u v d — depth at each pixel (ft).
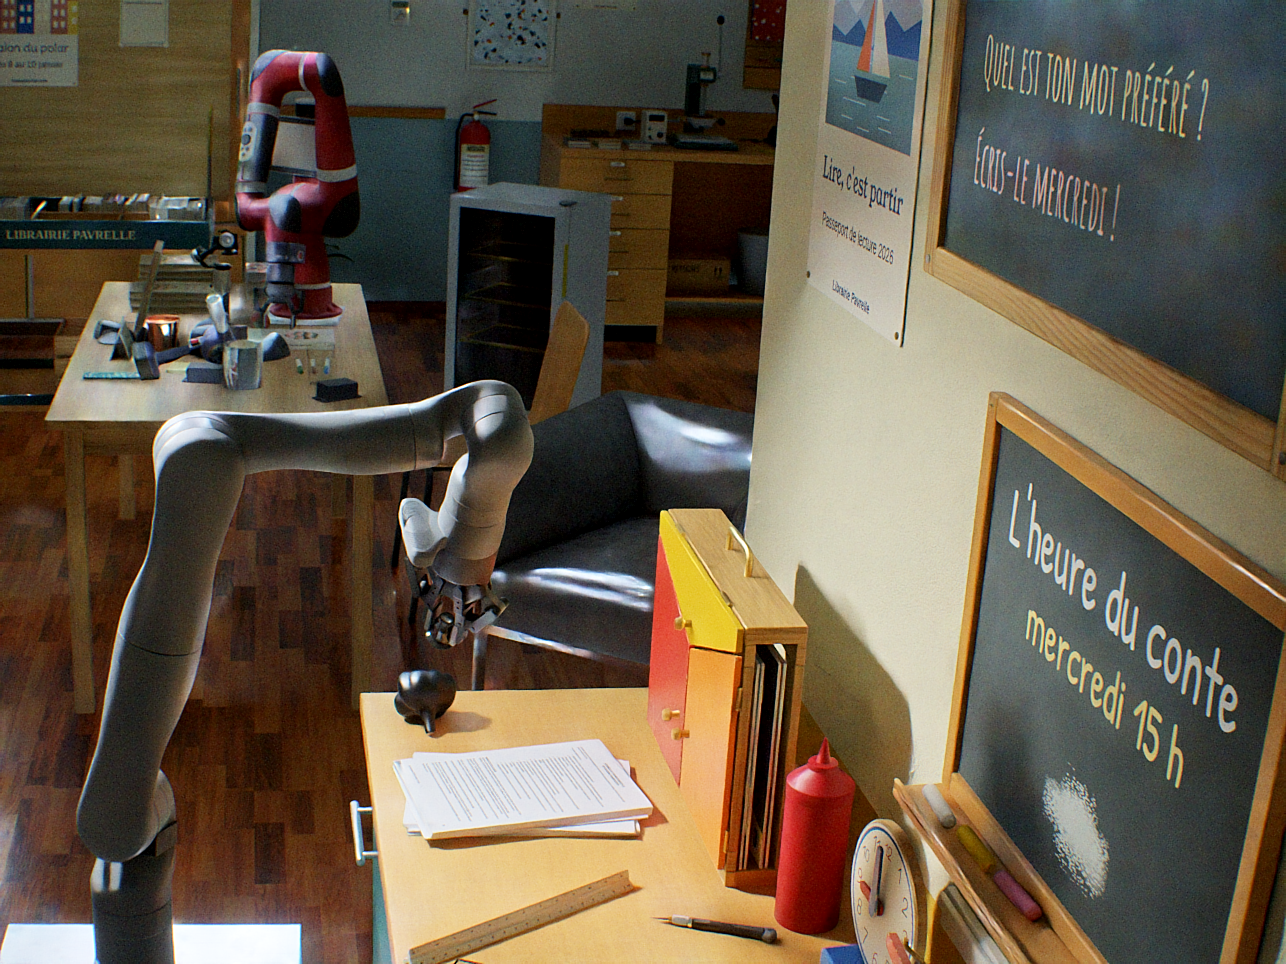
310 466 6.187
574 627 13.475
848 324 7.699
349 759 13.670
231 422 6.119
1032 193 5.734
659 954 6.751
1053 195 5.578
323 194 15.903
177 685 6.162
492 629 13.881
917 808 6.172
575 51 28.210
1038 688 5.670
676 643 7.955
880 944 6.440
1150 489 5.035
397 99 27.887
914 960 6.156
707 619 7.398
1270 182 4.320
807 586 8.290
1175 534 4.745
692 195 29.179
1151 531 4.879
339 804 12.964
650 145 26.998
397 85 27.822
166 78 25.491
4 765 13.108
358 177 28.131
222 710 14.334
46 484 19.505
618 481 14.533
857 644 7.585
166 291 16.797
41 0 24.784
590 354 23.579
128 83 25.401
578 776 7.987
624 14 28.184
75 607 13.783
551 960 6.663
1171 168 4.821
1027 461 5.761
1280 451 4.238
